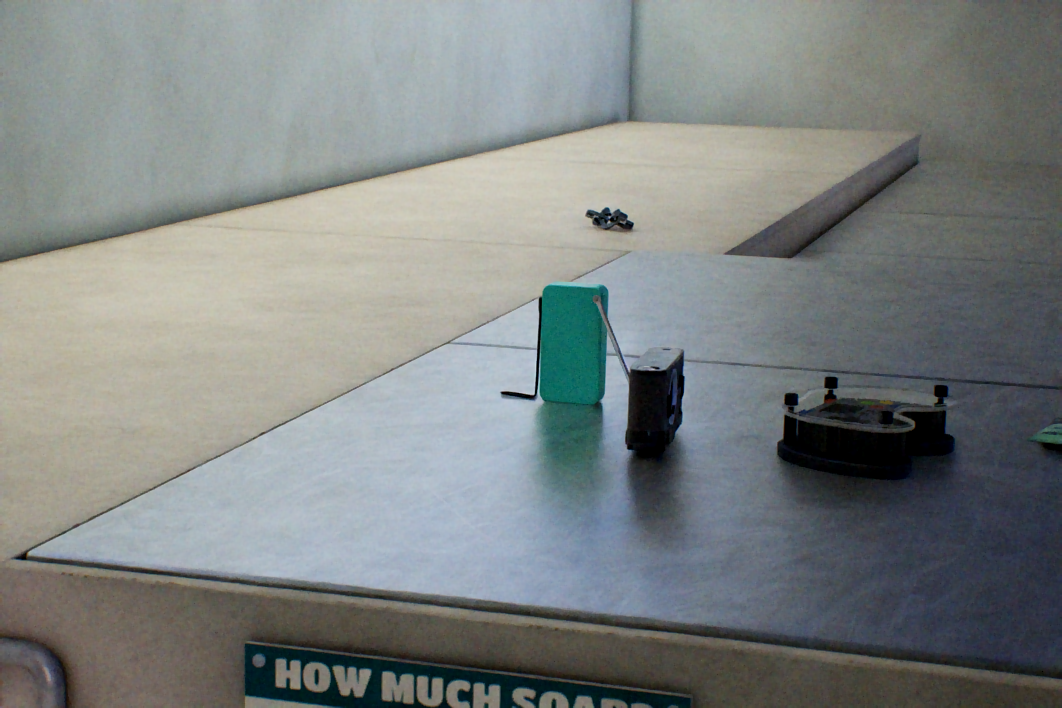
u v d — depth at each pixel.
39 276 2.682
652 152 5.003
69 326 2.300
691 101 6.267
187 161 3.349
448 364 2.090
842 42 6.102
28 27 2.842
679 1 6.228
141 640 1.335
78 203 3.010
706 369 2.093
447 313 2.449
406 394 1.931
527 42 5.195
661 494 1.566
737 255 3.017
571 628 1.245
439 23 4.522
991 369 2.129
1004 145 6.012
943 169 5.623
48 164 2.919
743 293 2.633
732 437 1.774
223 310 2.436
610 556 1.391
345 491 1.555
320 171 3.908
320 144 3.898
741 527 1.475
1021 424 1.857
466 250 3.046
